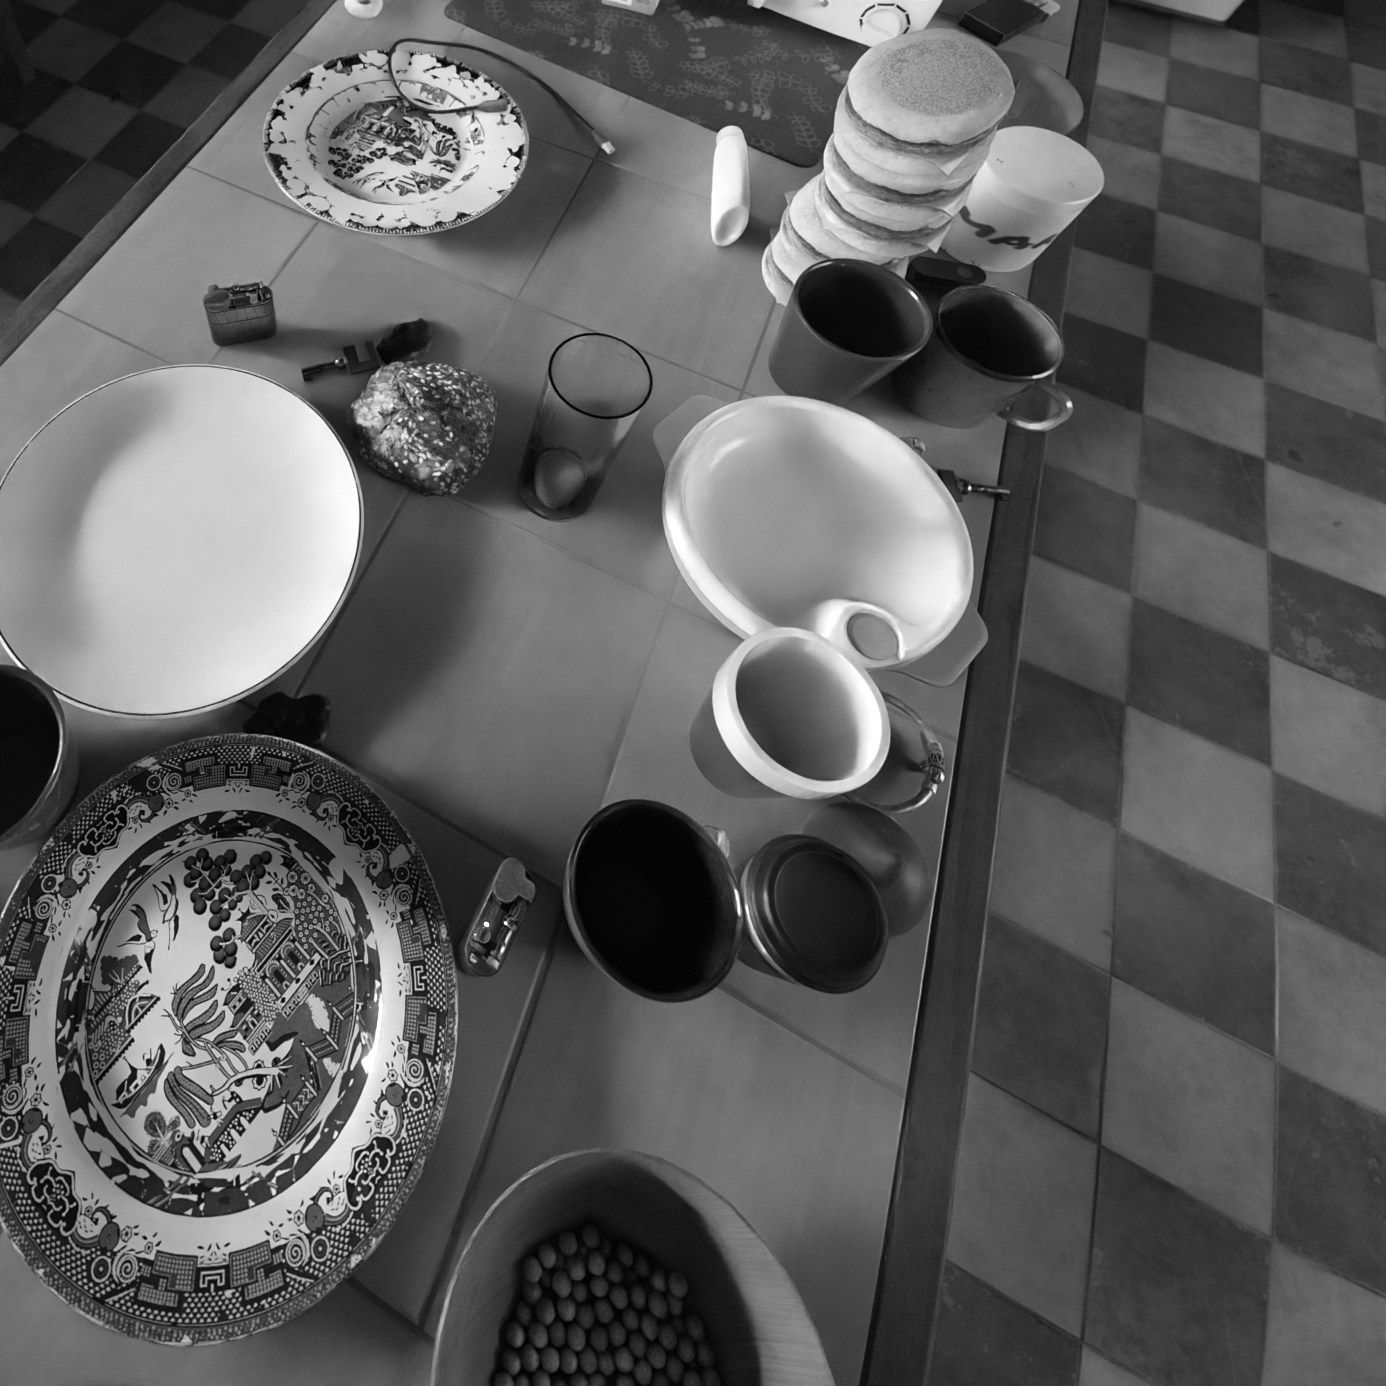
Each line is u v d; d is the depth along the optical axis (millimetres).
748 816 571
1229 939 1290
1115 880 1330
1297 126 2224
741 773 513
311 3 1038
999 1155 1159
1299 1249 1107
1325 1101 1189
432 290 804
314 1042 501
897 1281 457
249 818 557
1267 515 1652
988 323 731
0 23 2132
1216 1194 1138
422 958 510
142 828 548
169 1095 488
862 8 951
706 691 612
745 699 578
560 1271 443
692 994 450
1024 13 1005
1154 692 1476
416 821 567
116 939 526
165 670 606
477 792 576
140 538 662
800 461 690
